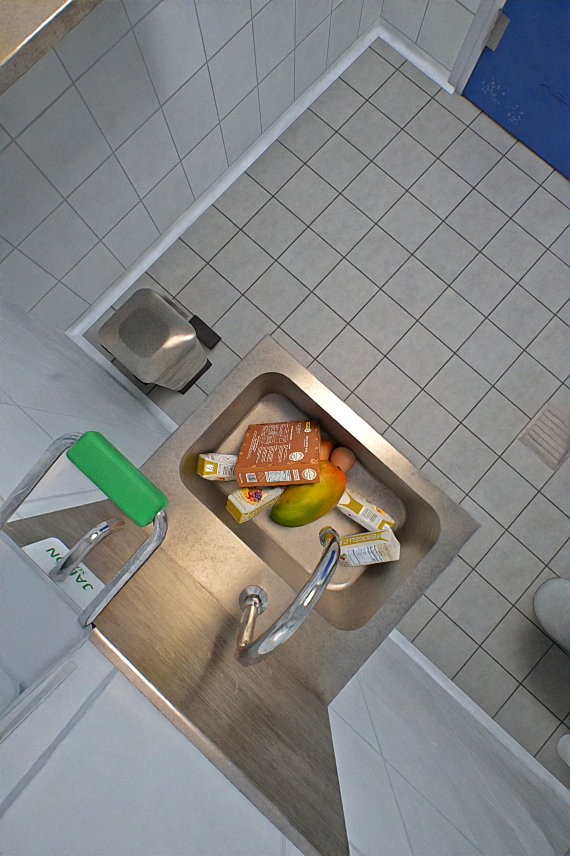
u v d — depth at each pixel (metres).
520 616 1.372
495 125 1.548
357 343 1.465
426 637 1.366
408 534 0.626
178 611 0.433
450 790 0.633
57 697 0.259
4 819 0.188
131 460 0.793
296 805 0.324
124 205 1.226
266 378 0.591
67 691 0.268
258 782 0.313
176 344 1.076
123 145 1.073
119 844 0.216
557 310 1.476
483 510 1.407
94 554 0.401
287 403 0.687
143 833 0.230
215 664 0.403
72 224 1.127
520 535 1.398
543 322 1.472
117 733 0.271
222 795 0.294
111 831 0.218
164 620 0.399
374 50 1.580
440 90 1.563
